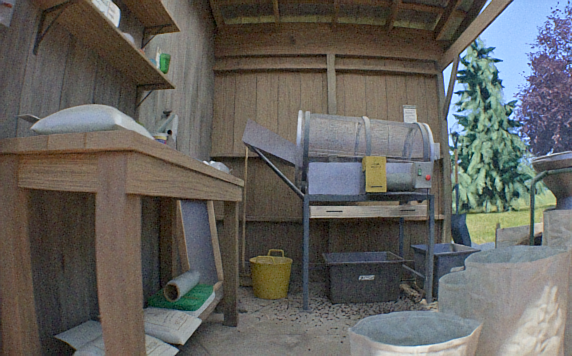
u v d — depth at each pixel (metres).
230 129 3.571
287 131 3.543
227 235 2.095
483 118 18.003
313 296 2.794
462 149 19.291
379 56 3.513
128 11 1.603
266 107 3.576
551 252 0.741
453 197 18.179
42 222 0.975
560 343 0.562
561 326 0.571
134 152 0.711
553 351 0.556
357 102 3.540
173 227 2.140
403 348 0.578
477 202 18.596
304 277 2.427
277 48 3.552
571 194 0.901
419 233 3.389
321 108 3.550
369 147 2.601
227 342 1.778
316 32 3.591
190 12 2.685
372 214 2.465
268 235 3.456
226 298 2.059
